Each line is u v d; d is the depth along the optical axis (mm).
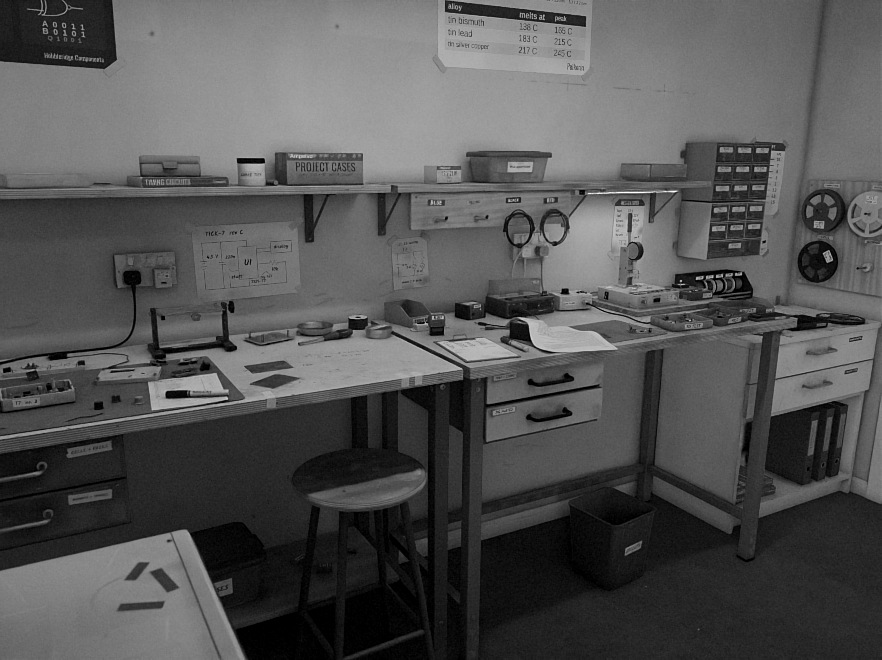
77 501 1420
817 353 2713
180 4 1858
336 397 1617
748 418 2681
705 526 2825
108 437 1425
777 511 2947
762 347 2422
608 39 2528
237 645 534
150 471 2069
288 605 1956
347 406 2331
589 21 2474
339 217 2185
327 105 2097
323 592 2016
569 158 2553
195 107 1926
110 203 1875
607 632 2187
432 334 2086
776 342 2398
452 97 2284
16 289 1812
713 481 2805
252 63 1973
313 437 2296
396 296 2335
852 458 3081
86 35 1772
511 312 2317
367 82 2140
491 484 2690
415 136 2251
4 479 1315
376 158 2204
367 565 2151
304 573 1891
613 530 2319
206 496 2165
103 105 1821
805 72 3054
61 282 1858
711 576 2486
